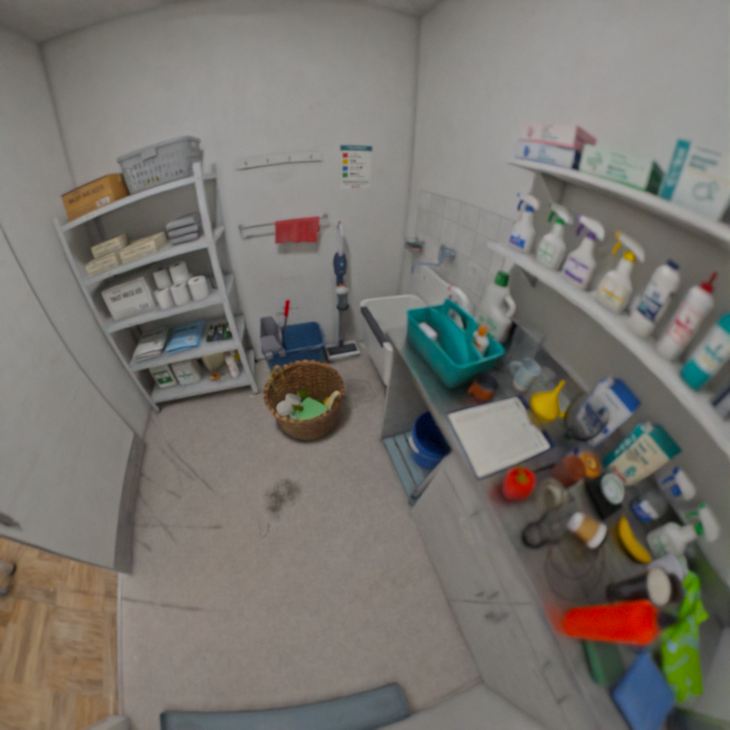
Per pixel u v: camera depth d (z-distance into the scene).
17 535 0.301
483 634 0.553
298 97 0.970
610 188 0.338
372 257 1.853
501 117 0.677
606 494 0.453
